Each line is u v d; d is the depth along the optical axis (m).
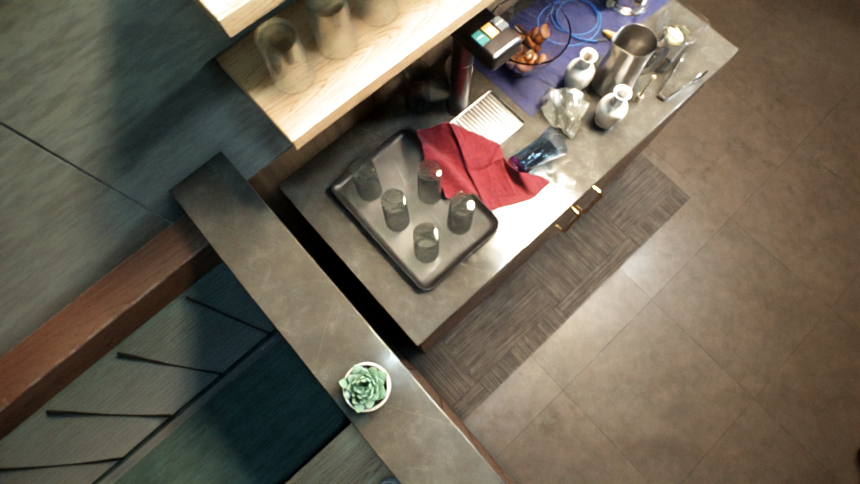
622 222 2.099
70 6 0.551
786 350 1.928
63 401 0.997
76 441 1.124
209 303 1.119
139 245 0.985
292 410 1.444
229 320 1.235
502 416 1.871
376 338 0.833
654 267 2.038
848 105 2.260
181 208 0.993
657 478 1.797
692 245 2.064
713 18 2.416
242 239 0.889
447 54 1.300
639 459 1.818
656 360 1.925
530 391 1.897
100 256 0.924
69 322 0.918
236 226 0.897
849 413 1.852
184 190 0.920
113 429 1.206
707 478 1.794
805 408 1.861
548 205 1.167
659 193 2.137
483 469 0.770
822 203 2.113
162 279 0.942
